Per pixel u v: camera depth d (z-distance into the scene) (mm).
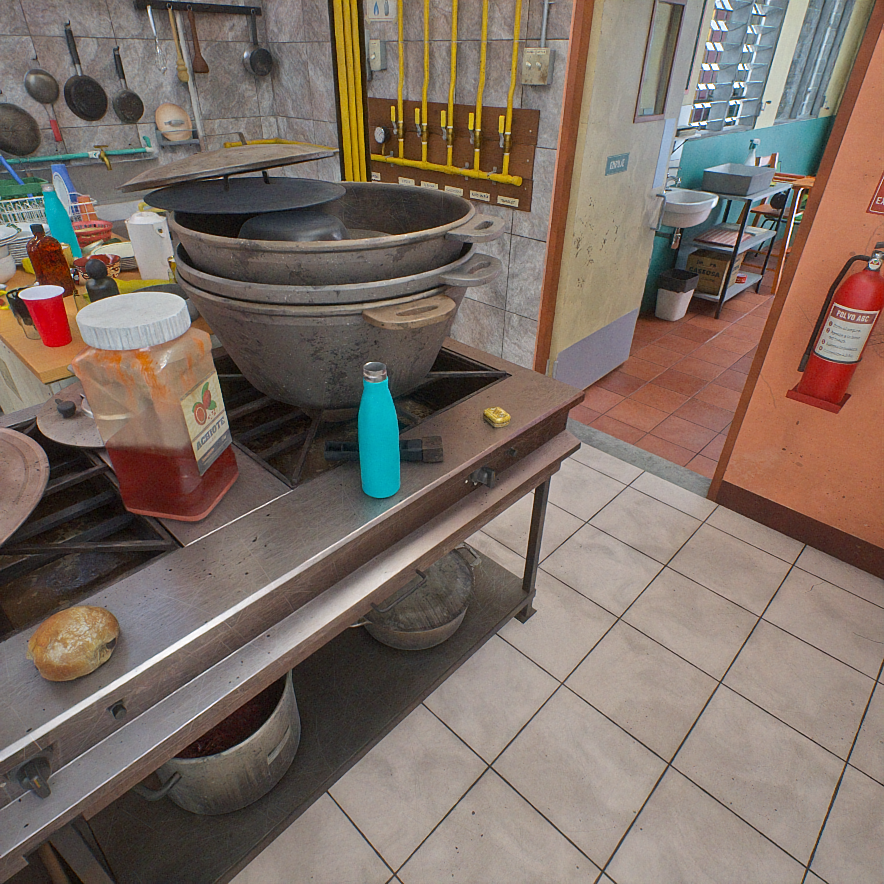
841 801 1426
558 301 2611
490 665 1735
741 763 1501
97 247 2107
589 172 2346
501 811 1399
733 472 2277
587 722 1589
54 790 754
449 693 1657
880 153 1606
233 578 889
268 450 1333
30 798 742
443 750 1521
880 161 1612
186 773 1171
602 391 3178
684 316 4126
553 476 2525
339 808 1400
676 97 2660
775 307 1942
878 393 1832
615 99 2286
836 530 2088
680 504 2375
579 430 2841
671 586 2004
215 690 880
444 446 1198
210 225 1313
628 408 3026
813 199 1753
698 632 1844
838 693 1671
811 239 1797
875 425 1872
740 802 1422
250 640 941
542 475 1385
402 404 1761
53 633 735
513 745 1534
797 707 1633
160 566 909
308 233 1195
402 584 1156
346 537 969
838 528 2080
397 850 1328
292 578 902
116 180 2943
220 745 1339
